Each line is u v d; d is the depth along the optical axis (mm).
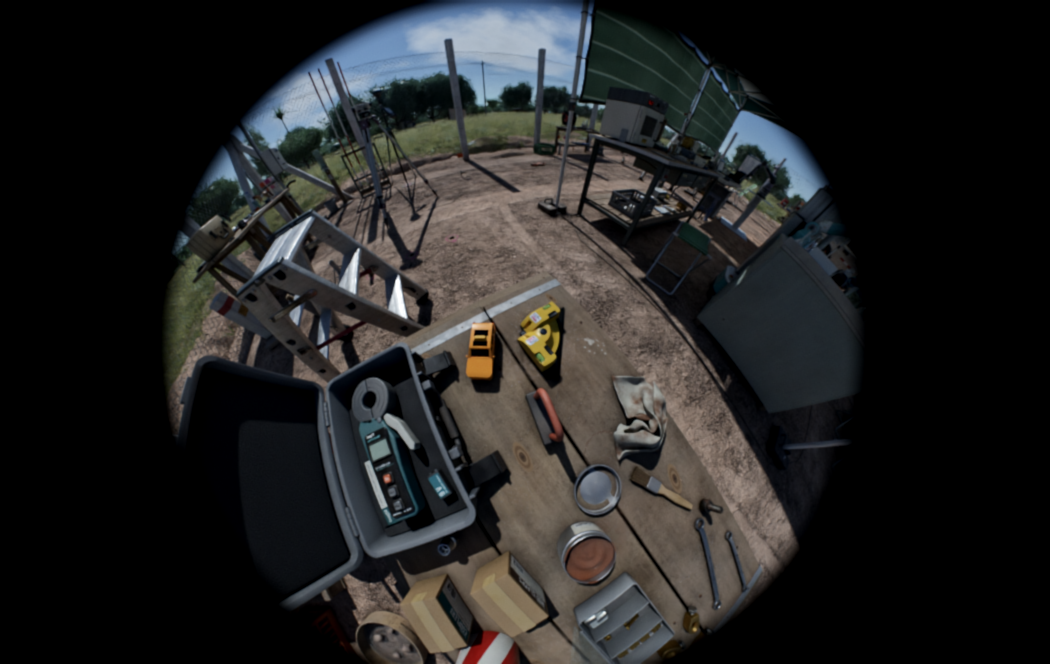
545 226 1586
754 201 1603
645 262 1391
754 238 2176
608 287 1230
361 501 225
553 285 499
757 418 753
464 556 225
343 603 339
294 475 163
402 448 278
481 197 1927
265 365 934
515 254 1379
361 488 243
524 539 243
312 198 2911
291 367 938
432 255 1398
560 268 1307
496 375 385
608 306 1152
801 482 468
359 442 293
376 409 291
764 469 594
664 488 260
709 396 856
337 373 734
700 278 1348
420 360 365
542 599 166
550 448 319
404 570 201
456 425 338
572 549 205
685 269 1392
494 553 230
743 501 539
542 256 1369
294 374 915
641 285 1254
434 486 254
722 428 759
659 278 1304
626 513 254
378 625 315
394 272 883
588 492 279
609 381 377
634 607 145
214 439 82
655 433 298
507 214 1696
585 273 1289
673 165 779
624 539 231
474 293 1195
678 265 1411
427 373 350
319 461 215
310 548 116
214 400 98
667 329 1076
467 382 378
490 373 358
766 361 669
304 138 11311
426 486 267
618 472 292
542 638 140
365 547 173
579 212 1683
